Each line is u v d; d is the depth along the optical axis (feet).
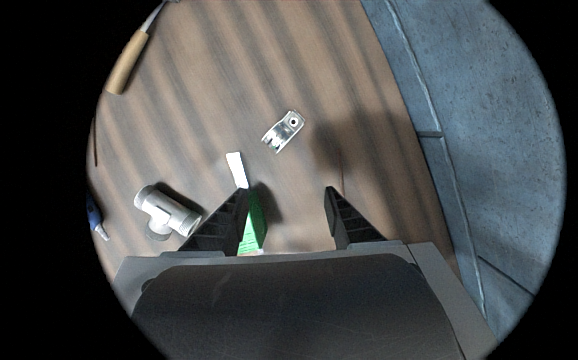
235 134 0.914
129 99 0.814
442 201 1.110
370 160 1.019
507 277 0.814
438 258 0.240
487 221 0.802
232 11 0.801
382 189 1.059
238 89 0.876
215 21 0.801
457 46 0.553
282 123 0.899
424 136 0.999
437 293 0.200
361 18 0.874
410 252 0.245
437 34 0.597
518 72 0.417
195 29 0.796
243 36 0.831
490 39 0.441
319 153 0.980
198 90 0.854
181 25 0.782
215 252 0.285
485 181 0.718
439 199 1.133
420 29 0.651
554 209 0.465
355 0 0.854
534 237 0.578
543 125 0.415
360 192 1.047
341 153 0.993
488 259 0.902
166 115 0.855
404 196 1.083
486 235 0.847
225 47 0.831
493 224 0.772
